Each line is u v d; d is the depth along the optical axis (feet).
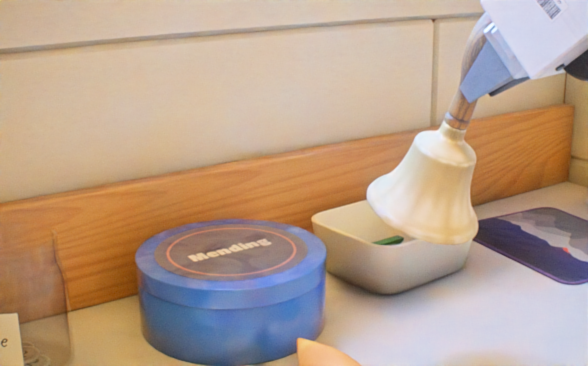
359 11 2.648
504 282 2.417
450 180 1.787
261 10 2.434
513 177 3.191
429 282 2.422
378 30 2.716
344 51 2.653
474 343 2.053
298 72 2.567
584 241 2.725
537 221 2.921
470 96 1.704
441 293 2.346
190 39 2.334
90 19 2.136
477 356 1.988
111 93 2.222
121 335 2.096
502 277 2.453
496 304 2.272
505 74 1.586
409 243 2.280
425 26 2.834
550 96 3.325
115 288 2.285
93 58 2.169
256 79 2.483
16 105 2.076
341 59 2.654
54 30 2.086
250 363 1.950
